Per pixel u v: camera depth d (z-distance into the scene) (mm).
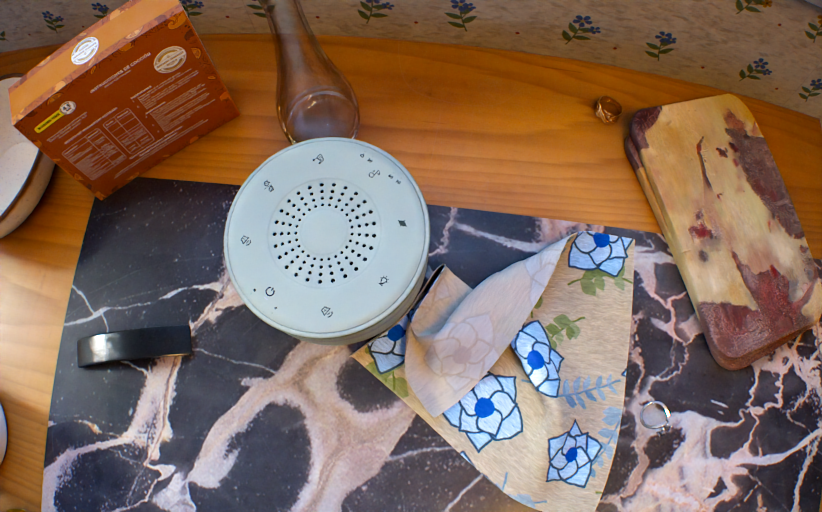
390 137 416
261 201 335
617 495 335
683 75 492
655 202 380
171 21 310
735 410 343
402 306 325
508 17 470
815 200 382
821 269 365
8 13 494
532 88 421
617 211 390
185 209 409
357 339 337
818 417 334
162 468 357
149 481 355
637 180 396
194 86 372
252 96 434
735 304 345
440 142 412
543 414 347
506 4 453
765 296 344
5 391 379
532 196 397
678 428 344
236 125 427
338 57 439
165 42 322
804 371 345
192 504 350
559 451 335
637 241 382
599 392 353
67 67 303
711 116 387
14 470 360
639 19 433
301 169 339
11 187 423
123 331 370
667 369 356
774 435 335
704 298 348
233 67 443
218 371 374
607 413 350
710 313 344
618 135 407
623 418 349
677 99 413
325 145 342
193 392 371
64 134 332
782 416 338
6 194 422
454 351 351
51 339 389
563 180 399
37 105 296
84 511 349
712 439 340
